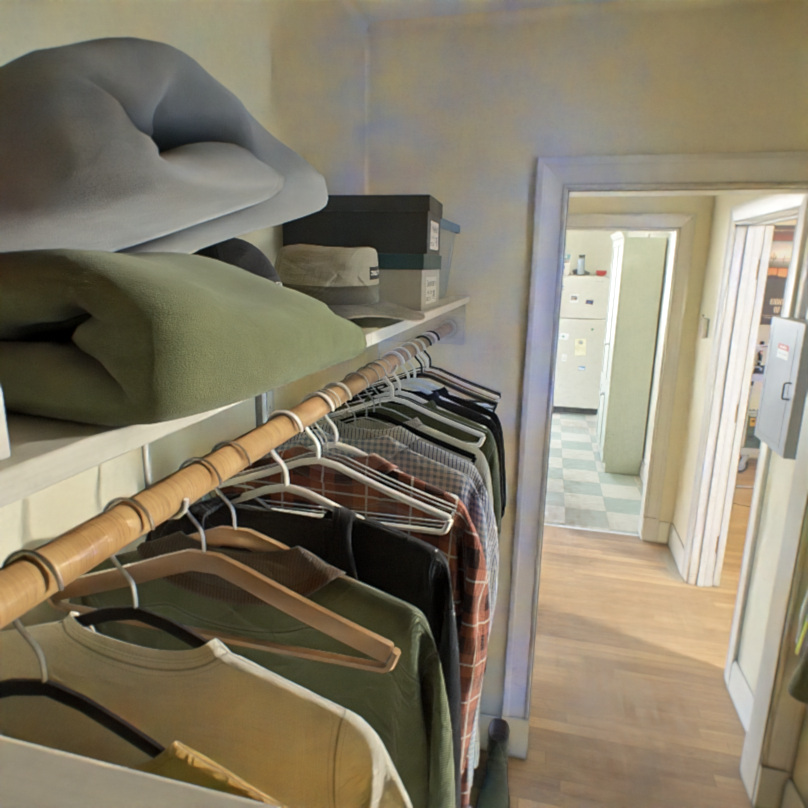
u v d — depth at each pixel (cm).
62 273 34.4
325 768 46.7
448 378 162.3
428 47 178.7
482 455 115.7
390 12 172.0
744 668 247.0
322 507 92.9
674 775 215.1
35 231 37.5
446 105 180.9
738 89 161.6
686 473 366.7
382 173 190.0
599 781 212.0
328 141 159.2
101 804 11.3
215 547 64.4
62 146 31.5
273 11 124.7
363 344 60.4
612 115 170.4
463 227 187.4
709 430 324.3
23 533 72.8
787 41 156.6
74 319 45.2
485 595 93.6
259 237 125.7
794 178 161.7
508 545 206.6
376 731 66.0
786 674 191.0
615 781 212.2
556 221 179.0
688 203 350.9
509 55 173.7
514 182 180.8
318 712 46.1
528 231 182.8
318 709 46.1
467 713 97.2
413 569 73.4
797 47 156.4
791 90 158.7
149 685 48.8
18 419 37.9
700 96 164.1
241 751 48.5
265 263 77.2
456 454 116.2
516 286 187.2
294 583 61.7
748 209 280.0
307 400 82.6
